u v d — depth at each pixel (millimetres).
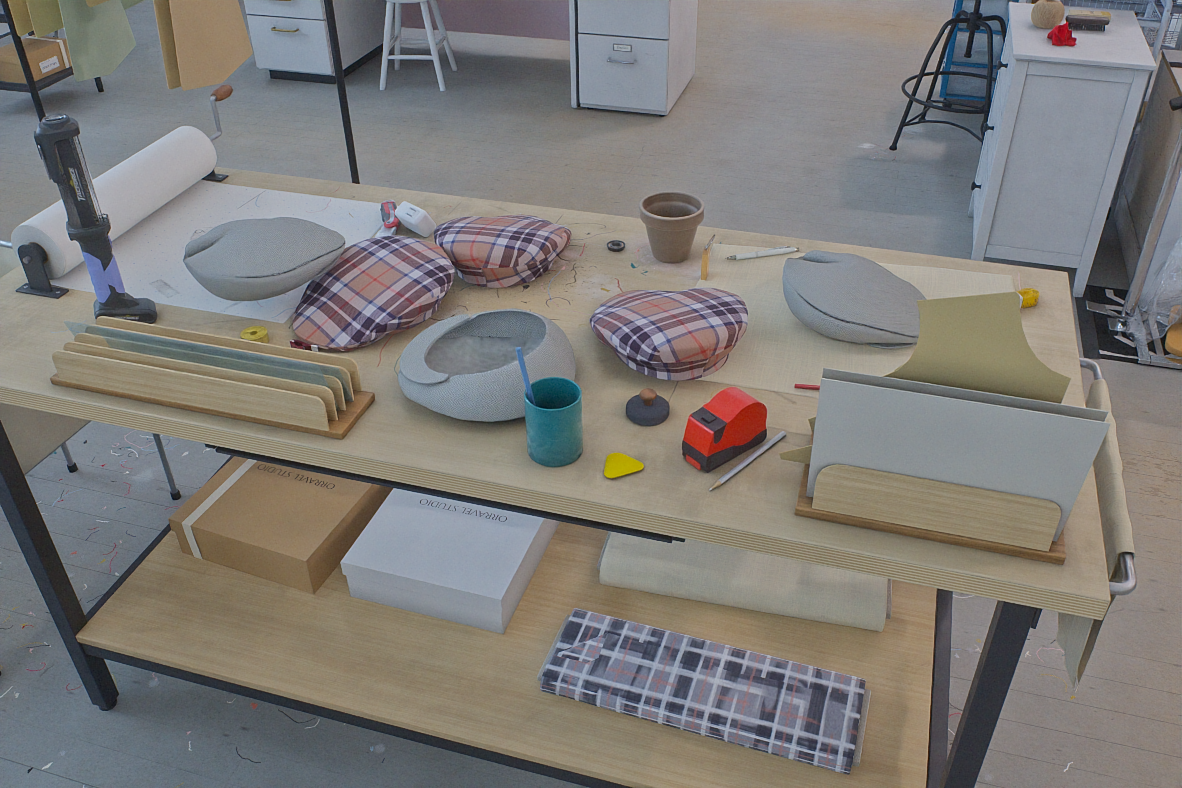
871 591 2002
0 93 5240
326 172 4385
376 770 2048
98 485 2756
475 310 1720
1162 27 3513
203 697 2194
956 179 4261
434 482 1402
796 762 1777
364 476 1574
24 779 2036
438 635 2015
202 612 2068
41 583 1946
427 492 1543
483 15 5537
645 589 2071
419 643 1999
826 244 1895
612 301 1690
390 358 1607
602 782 1787
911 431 1175
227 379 1477
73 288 1795
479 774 2038
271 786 2020
